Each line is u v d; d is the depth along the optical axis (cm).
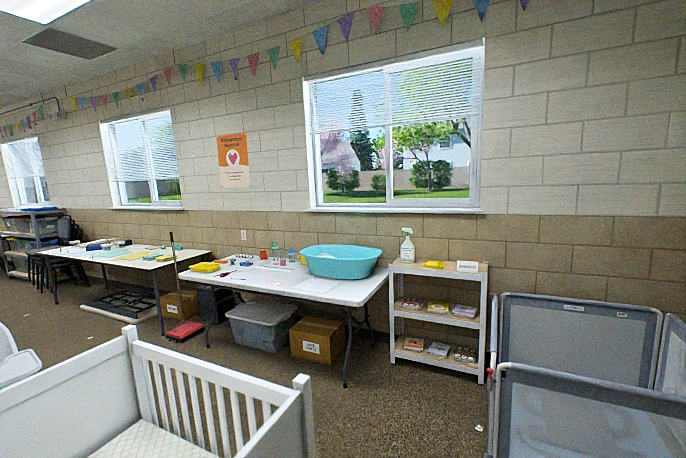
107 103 411.2
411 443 181.0
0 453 109.7
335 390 228.4
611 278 205.7
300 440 104.1
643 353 195.7
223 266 300.4
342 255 281.4
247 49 299.8
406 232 247.4
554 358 218.6
